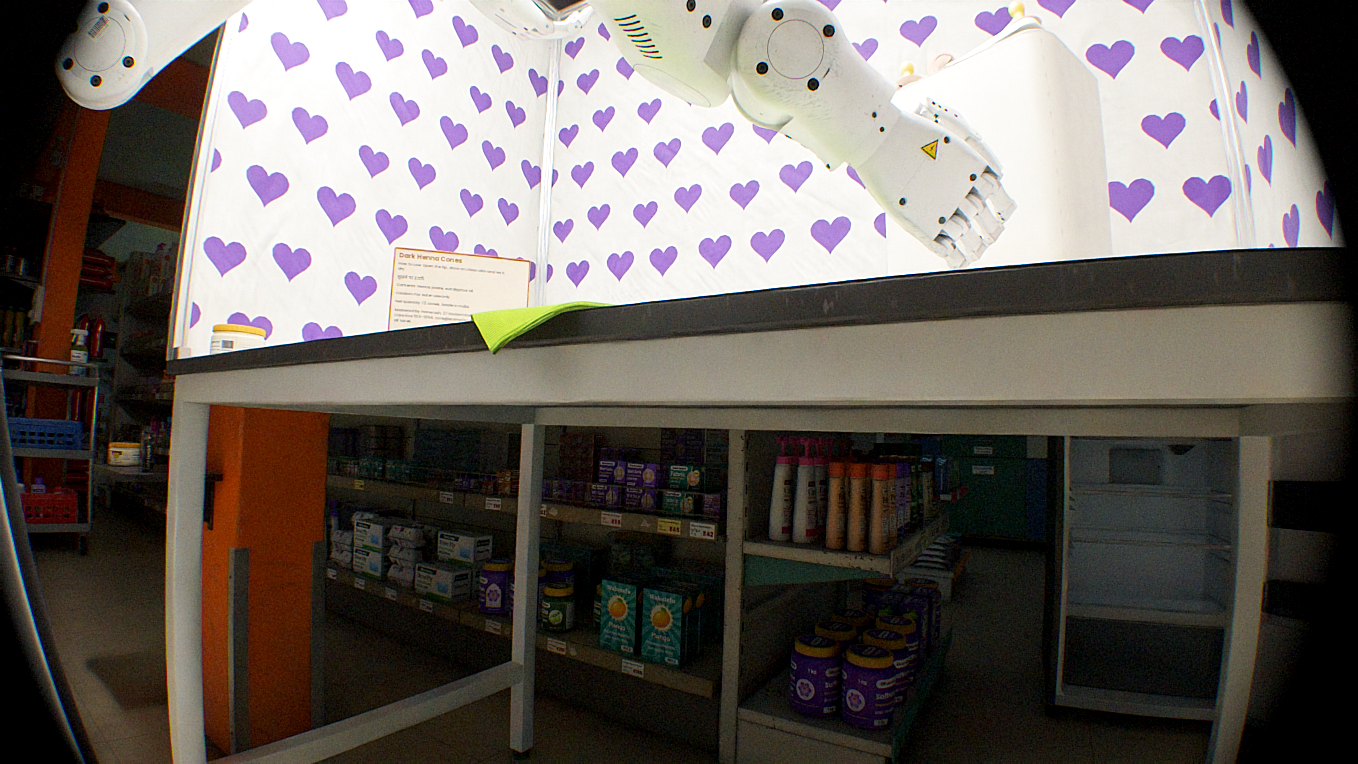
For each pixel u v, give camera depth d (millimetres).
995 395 258
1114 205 828
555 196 1420
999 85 606
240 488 1163
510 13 653
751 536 1439
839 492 1267
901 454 1541
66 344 3198
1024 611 2570
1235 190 726
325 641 1918
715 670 1403
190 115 4106
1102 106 841
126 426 4081
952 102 654
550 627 1631
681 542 1899
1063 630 1502
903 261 708
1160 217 794
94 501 3647
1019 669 1867
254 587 1177
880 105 410
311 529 1290
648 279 1258
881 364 285
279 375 595
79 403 3599
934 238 467
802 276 1080
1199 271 212
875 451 1580
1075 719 1475
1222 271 207
